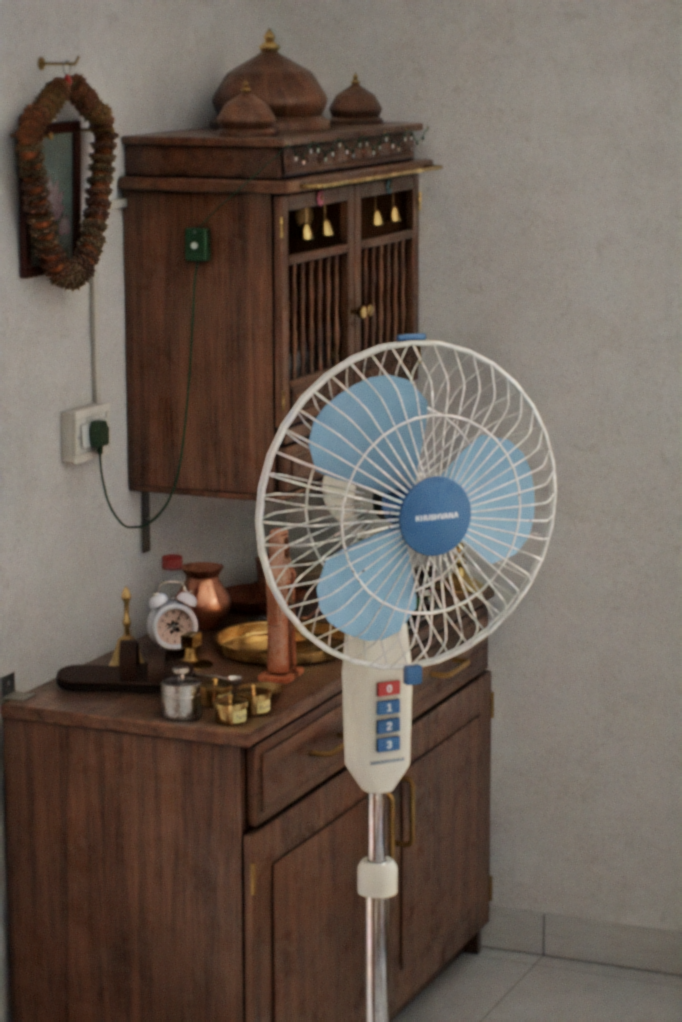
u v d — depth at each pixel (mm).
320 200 4331
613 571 4785
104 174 4133
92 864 4029
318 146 4266
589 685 4846
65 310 4164
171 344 4324
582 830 4907
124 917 4024
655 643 4778
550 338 4750
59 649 4231
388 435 3271
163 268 4303
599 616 4813
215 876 3943
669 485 4711
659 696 4794
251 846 3911
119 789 3984
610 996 4771
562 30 4633
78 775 4009
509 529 3372
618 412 4724
